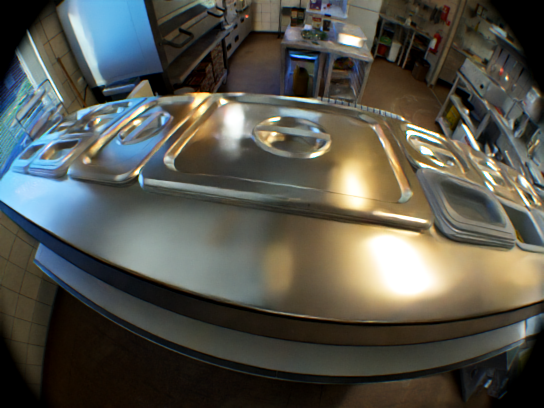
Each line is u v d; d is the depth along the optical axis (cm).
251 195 17.9
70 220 16.8
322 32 160.5
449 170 23.2
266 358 29.1
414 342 12.1
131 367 105.6
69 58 96.5
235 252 15.5
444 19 187.9
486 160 30.1
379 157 24.6
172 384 103.5
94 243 15.6
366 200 17.9
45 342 92.7
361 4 237.5
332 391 102.8
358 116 33.2
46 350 91.4
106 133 27.0
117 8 74.9
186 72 137.0
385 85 271.3
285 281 14.4
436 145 30.5
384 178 21.7
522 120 95.7
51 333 102.8
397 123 31.8
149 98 37.2
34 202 18.2
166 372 107.2
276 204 17.7
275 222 17.0
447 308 12.5
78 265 14.9
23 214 17.2
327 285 14.2
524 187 25.3
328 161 23.1
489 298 12.1
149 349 113.8
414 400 90.9
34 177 21.3
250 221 17.0
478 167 26.8
